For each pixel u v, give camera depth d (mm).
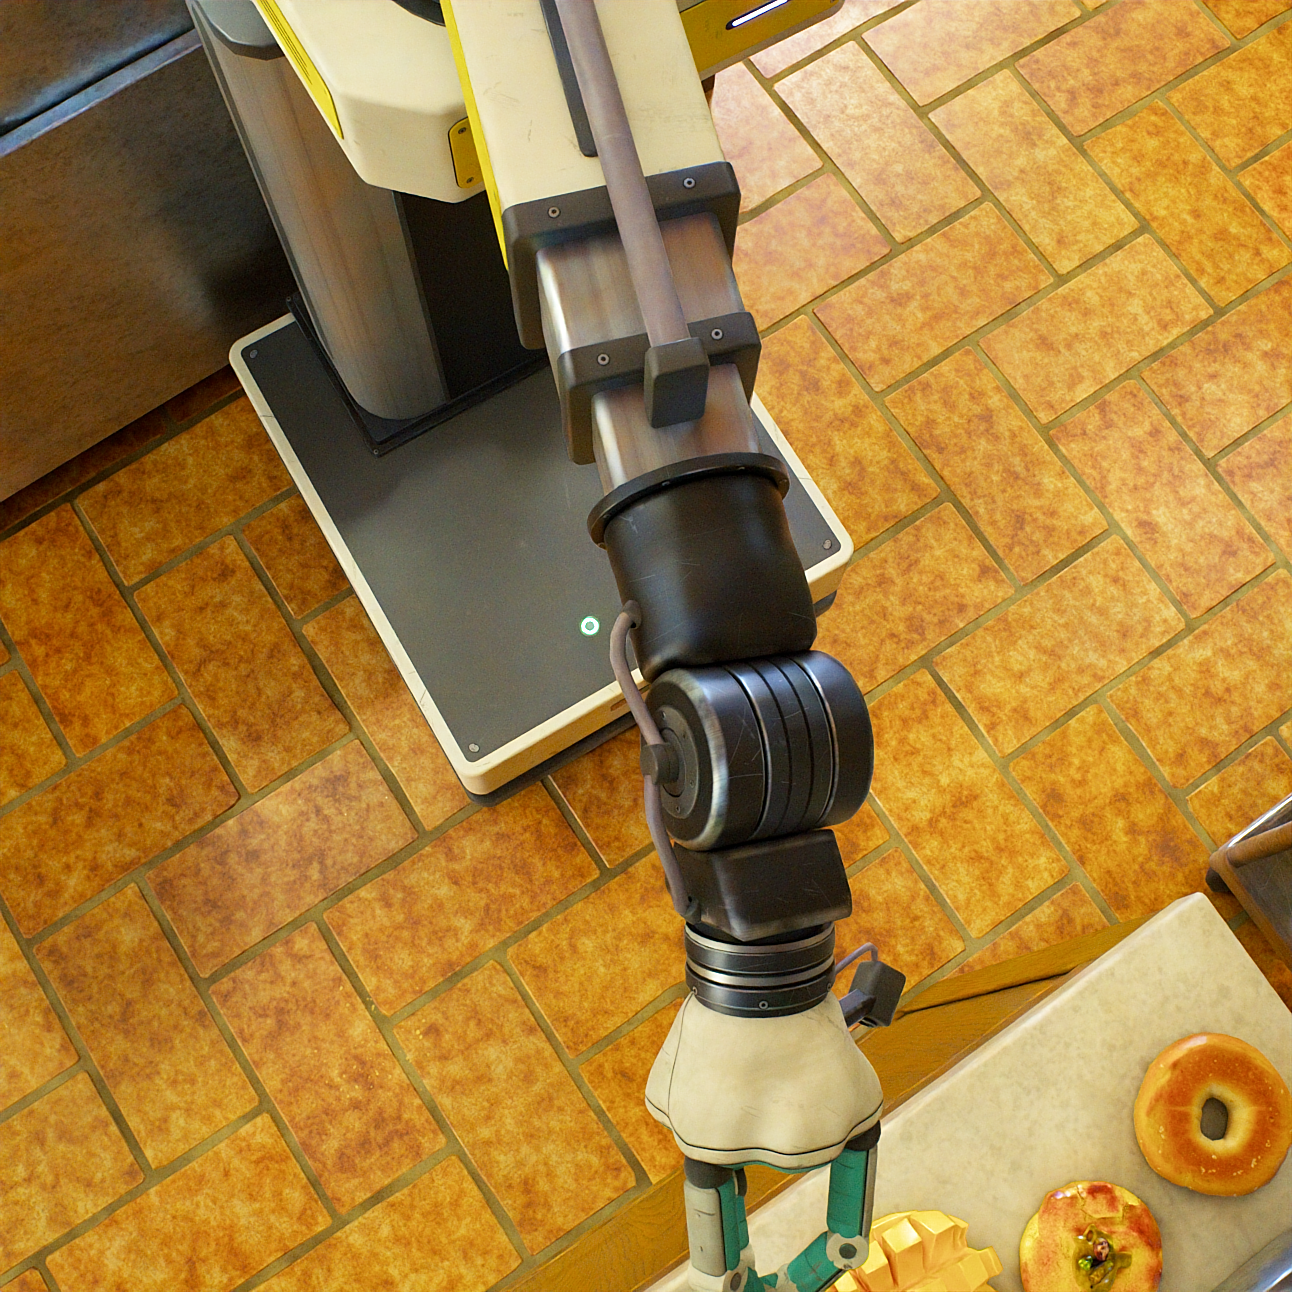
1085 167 2028
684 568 563
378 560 1597
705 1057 573
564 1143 1680
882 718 1817
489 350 1575
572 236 593
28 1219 1650
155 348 1678
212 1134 1679
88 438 1747
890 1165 822
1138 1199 810
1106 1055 839
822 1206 816
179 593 1850
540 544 1603
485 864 1764
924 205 2008
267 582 1857
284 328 1670
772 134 2036
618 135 567
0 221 1359
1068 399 1933
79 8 1234
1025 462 1909
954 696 1827
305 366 1657
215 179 1495
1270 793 1796
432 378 1561
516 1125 1685
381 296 1371
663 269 552
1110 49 2082
